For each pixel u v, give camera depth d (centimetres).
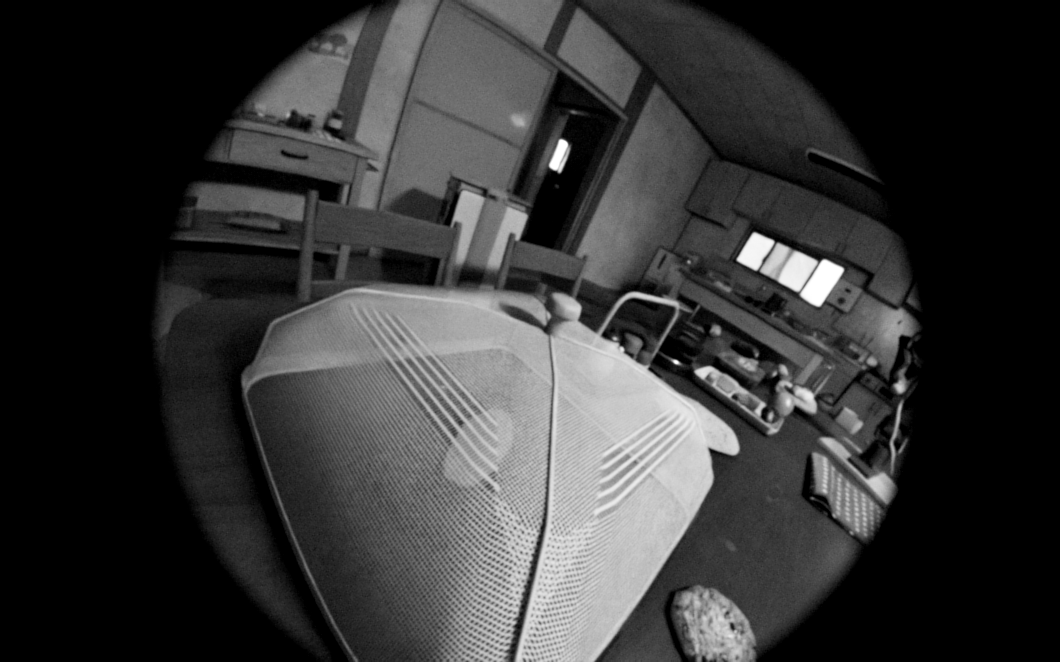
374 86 196.6
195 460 19.9
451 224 157.9
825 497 46.7
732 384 75.5
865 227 334.6
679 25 208.5
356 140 210.3
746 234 464.9
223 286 154.3
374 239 81.5
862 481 63.1
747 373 81.3
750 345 118.6
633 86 313.8
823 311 401.2
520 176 454.3
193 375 25.5
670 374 73.3
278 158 145.1
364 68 185.6
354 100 194.0
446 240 92.8
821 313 403.0
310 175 159.9
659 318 93.7
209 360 27.7
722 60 229.6
